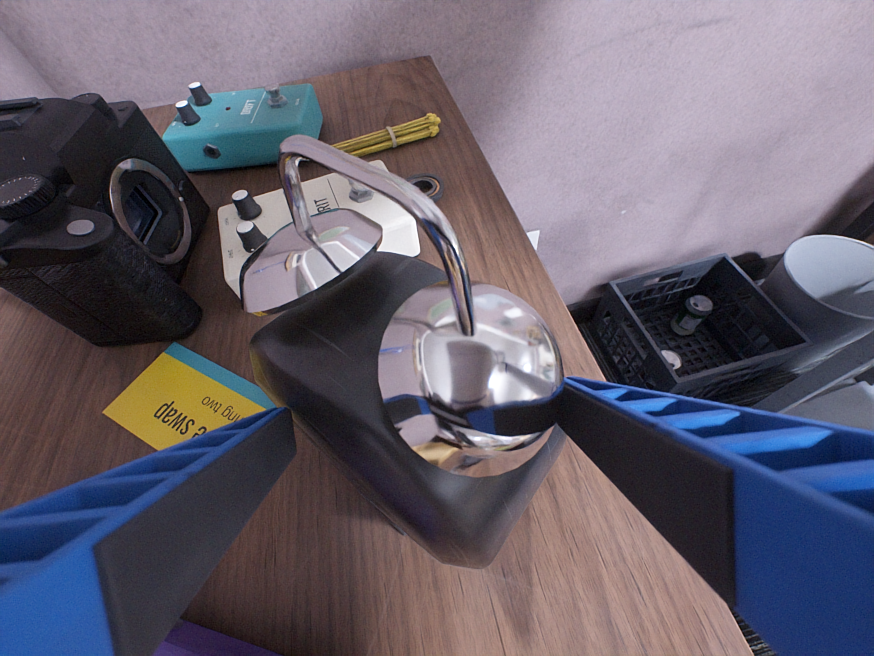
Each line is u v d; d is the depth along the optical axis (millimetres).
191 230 273
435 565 159
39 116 188
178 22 420
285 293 83
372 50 483
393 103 380
